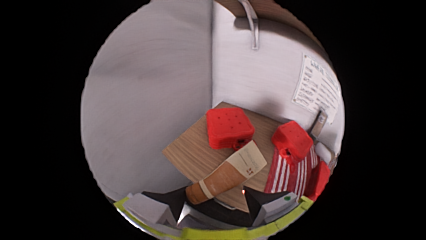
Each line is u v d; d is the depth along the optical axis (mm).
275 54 203
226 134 207
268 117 350
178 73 252
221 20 212
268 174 166
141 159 224
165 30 136
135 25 56
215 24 237
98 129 80
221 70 368
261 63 256
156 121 248
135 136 193
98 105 73
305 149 144
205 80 382
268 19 116
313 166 125
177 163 199
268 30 157
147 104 203
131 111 166
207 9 167
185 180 581
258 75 289
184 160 208
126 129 163
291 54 163
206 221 369
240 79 343
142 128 209
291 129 210
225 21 210
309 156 163
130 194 124
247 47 247
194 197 74
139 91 169
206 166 197
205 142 256
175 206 52
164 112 264
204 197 76
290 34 110
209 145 247
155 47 148
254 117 350
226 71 358
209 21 221
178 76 257
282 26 107
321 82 117
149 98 202
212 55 345
